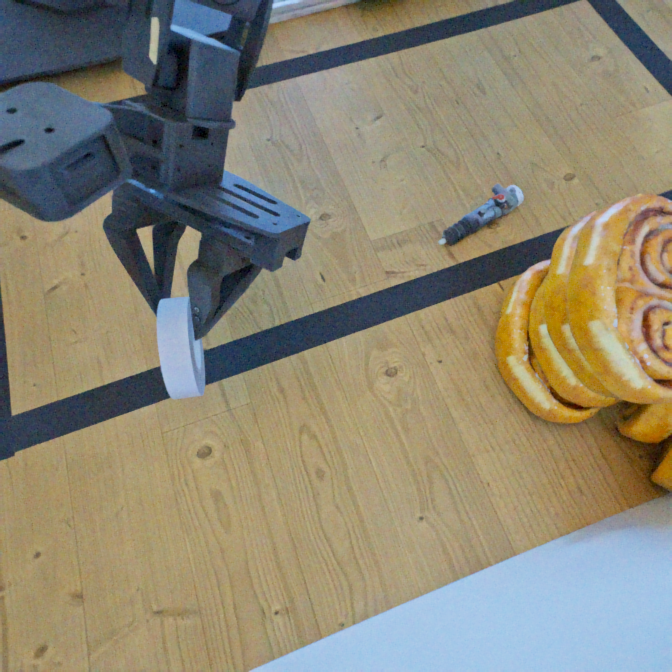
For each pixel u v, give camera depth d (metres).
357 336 0.444
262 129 0.547
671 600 0.203
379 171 0.522
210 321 0.299
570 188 0.511
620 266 0.312
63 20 0.581
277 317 0.452
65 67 0.552
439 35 0.608
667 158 0.526
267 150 0.535
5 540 0.376
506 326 0.388
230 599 0.359
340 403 0.419
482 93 0.568
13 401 0.421
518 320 0.382
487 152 0.532
